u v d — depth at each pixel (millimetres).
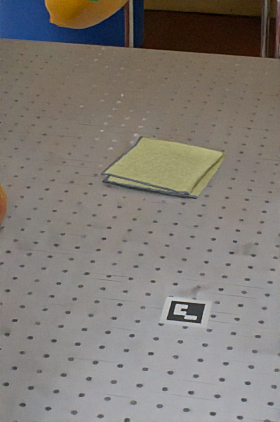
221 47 4290
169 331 1123
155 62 1758
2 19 4164
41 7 4002
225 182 1402
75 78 1705
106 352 1094
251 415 1008
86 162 1455
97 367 1073
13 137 1524
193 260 1241
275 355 1086
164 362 1079
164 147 1477
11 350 1098
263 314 1148
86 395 1036
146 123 1559
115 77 1706
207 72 1720
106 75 1714
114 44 4115
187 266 1230
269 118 1569
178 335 1117
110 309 1159
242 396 1032
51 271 1224
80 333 1122
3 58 1781
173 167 1430
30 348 1101
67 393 1039
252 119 1567
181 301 1170
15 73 1725
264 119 1566
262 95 1640
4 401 1030
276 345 1101
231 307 1159
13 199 1370
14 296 1182
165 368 1070
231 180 1407
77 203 1359
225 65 1744
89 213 1337
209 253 1254
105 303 1169
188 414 1010
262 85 1673
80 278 1211
